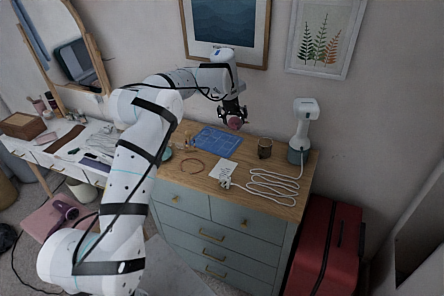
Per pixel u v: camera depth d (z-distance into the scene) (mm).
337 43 982
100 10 1339
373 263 1629
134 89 698
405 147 1141
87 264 541
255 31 1077
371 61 988
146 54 1396
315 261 1157
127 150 610
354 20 916
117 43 1429
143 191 610
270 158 1276
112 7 1299
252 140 1381
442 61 900
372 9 889
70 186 2151
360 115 1134
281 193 1111
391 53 946
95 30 1434
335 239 1230
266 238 1210
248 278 1557
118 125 1483
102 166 1549
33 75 1938
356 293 1709
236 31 1108
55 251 563
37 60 1644
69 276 548
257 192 1126
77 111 1861
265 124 1367
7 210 2297
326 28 966
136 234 589
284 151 1310
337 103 1142
